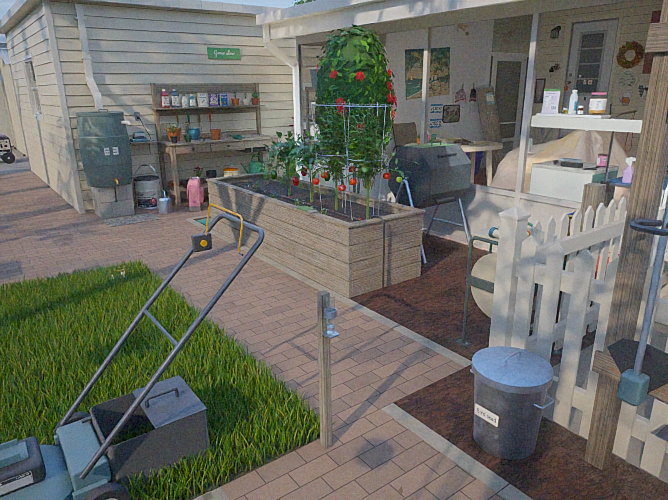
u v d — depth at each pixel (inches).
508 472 83.64
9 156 442.19
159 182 273.00
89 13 242.96
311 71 275.70
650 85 67.15
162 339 122.71
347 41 193.76
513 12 169.02
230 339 128.93
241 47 291.78
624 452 83.31
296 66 274.39
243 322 138.21
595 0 147.78
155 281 160.28
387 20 193.20
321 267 161.84
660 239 65.94
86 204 262.93
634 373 72.13
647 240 71.87
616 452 84.44
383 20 194.87
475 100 367.21
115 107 260.01
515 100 398.90
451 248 199.25
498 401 83.24
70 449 78.20
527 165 259.65
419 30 321.98
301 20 237.28
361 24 205.14
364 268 153.82
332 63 194.40
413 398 103.74
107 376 110.95
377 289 159.73
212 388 104.50
